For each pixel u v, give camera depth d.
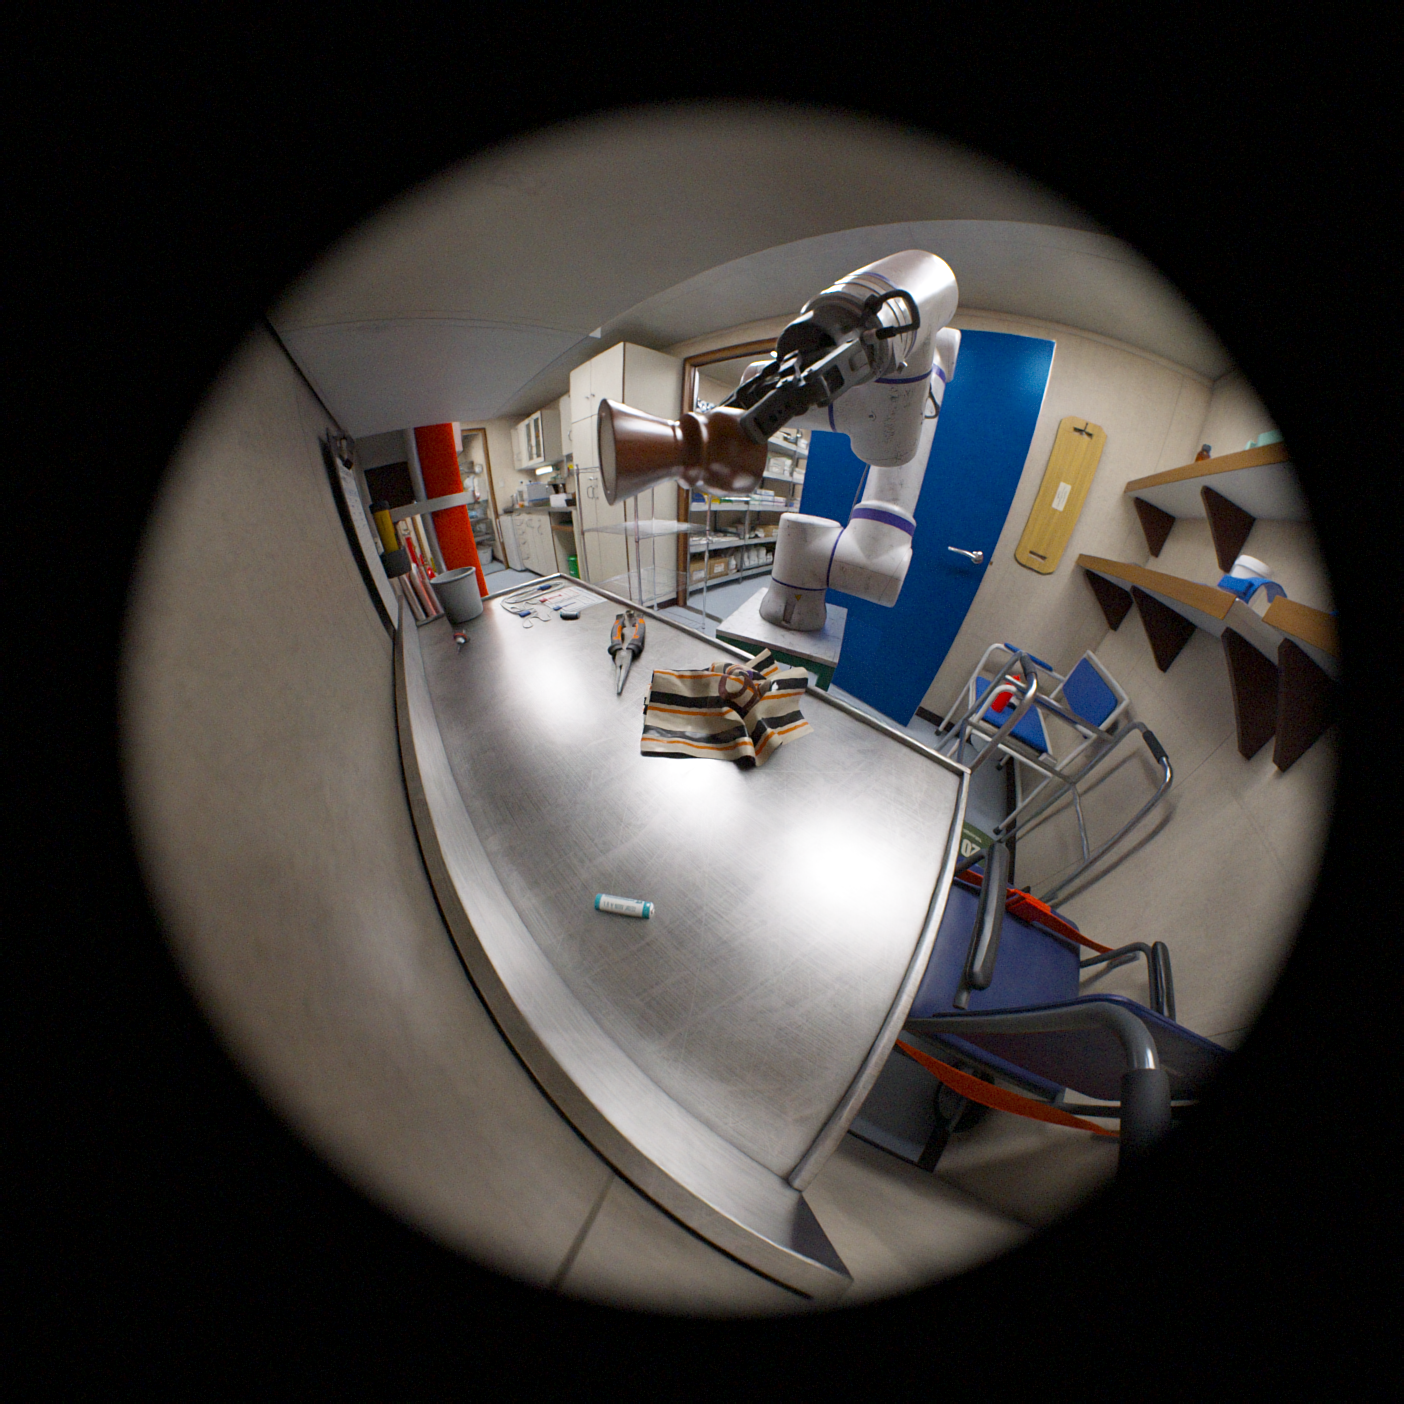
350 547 0.239
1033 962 0.351
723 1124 0.104
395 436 0.391
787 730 0.403
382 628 0.317
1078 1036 0.110
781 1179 0.071
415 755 0.198
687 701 0.407
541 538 2.786
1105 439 0.498
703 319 1.057
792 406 0.143
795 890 0.249
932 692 1.632
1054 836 0.766
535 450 2.517
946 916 0.461
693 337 1.278
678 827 0.291
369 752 0.148
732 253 0.101
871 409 0.251
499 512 3.216
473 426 2.309
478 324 0.137
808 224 0.066
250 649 0.050
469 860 0.181
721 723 0.371
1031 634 1.119
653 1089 0.112
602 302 0.156
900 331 0.116
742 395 0.180
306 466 0.110
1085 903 0.474
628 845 0.270
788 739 0.395
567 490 3.004
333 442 0.158
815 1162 0.077
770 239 0.084
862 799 0.332
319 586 0.133
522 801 0.288
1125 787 0.521
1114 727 0.663
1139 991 0.190
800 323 0.132
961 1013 0.233
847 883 0.255
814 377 0.123
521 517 2.924
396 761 0.193
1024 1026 0.134
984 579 1.172
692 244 0.092
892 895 0.244
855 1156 0.202
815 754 0.383
